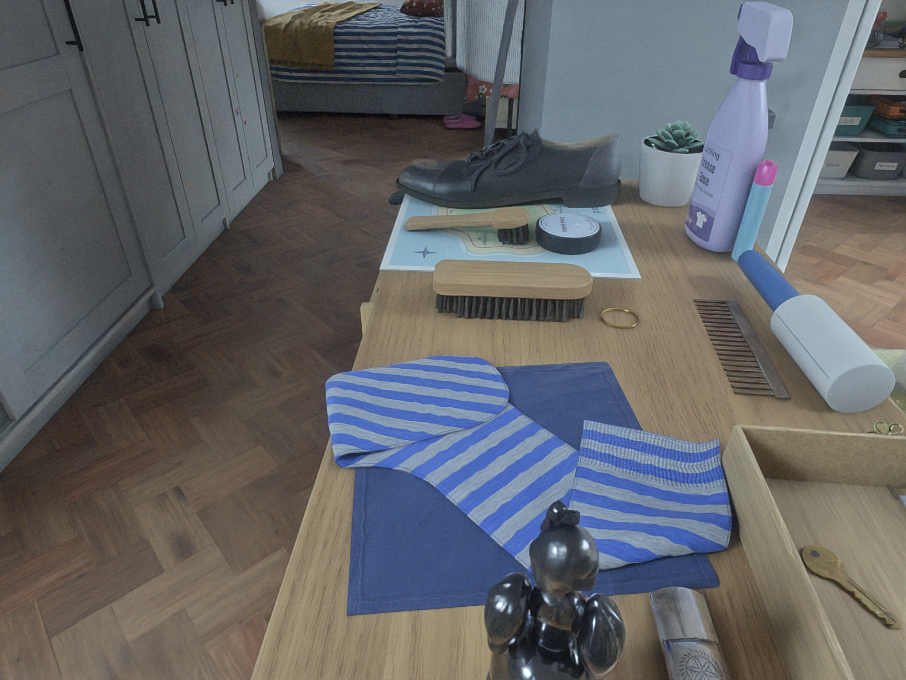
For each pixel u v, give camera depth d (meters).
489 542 0.354
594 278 0.630
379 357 0.510
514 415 0.444
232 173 2.827
